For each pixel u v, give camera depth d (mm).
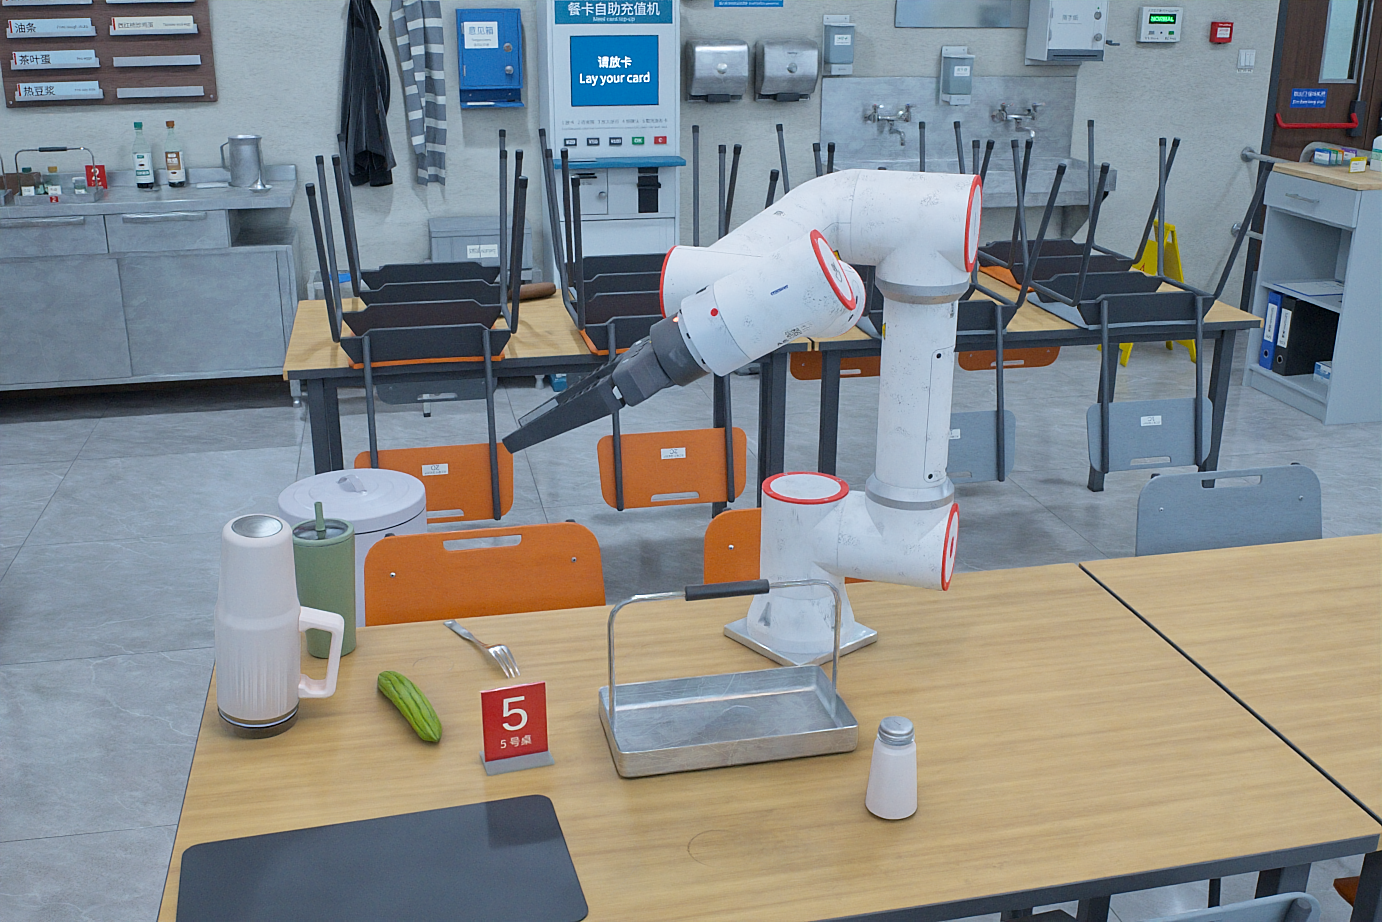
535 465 4768
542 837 1449
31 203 4906
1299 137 6542
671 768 1563
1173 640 1887
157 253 5060
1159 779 1557
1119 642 1882
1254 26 6137
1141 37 6001
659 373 1228
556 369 3377
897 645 1875
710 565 2173
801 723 1671
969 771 1576
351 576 1812
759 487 4274
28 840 2673
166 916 1322
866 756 1607
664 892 1366
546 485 4582
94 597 3740
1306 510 2393
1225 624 1934
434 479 3234
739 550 2180
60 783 2867
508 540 4135
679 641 1886
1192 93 6184
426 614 2090
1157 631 1919
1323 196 5100
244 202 5038
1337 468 4758
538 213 5744
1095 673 1798
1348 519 4304
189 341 5219
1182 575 2094
